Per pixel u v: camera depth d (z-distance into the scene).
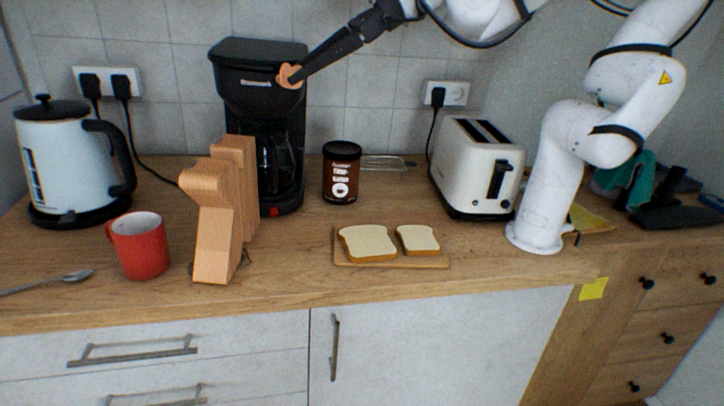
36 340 0.646
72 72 0.953
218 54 0.698
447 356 0.914
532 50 1.186
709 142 1.327
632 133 0.638
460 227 0.901
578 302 1.104
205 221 0.662
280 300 0.663
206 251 0.661
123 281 0.655
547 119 0.755
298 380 0.842
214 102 1.059
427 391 0.970
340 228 0.814
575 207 1.120
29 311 0.584
